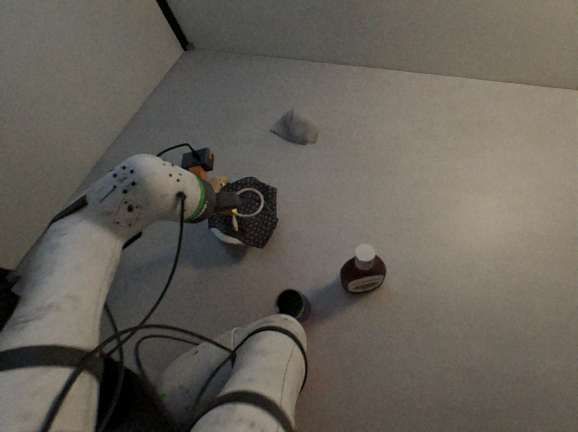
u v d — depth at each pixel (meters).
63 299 0.322
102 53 1.080
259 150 1.039
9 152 0.914
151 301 0.862
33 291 0.324
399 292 0.736
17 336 0.276
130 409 1.486
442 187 0.838
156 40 1.267
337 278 0.783
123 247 0.488
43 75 0.936
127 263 0.939
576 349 0.617
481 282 0.709
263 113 1.118
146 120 1.241
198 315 0.815
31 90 0.919
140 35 1.194
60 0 0.920
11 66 0.859
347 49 1.086
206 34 1.302
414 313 0.709
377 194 0.870
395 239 0.799
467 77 0.996
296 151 1.004
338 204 0.881
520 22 0.799
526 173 0.807
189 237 0.935
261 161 1.015
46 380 0.251
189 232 0.944
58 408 0.235
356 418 0.640
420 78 1.038
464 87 0.981
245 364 0.357
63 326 0.299
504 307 0.677
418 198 0.838
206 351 0.536
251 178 0.882
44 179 1.026
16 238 1.000
